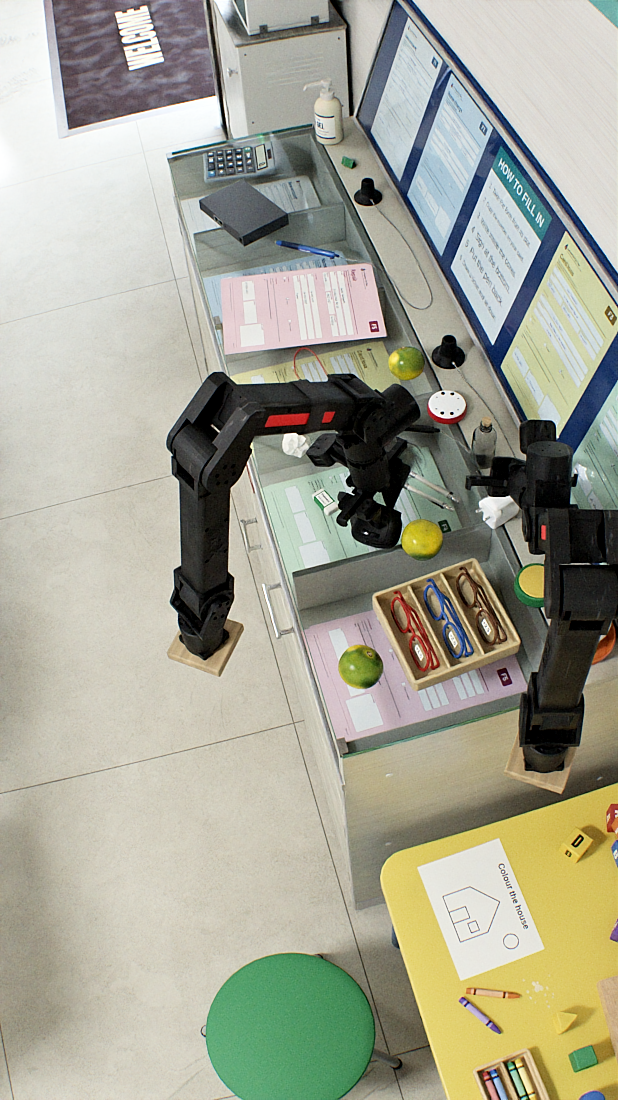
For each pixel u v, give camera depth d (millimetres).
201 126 3832
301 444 1700
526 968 1556
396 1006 1988
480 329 1835
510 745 1561
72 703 2440
